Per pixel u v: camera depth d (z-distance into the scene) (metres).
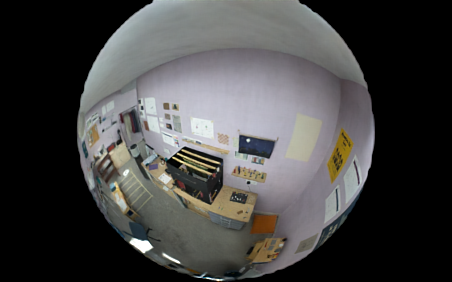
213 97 1.064
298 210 0.881
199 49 0.790
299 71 0.647
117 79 0.704
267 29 0.303
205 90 1.065
